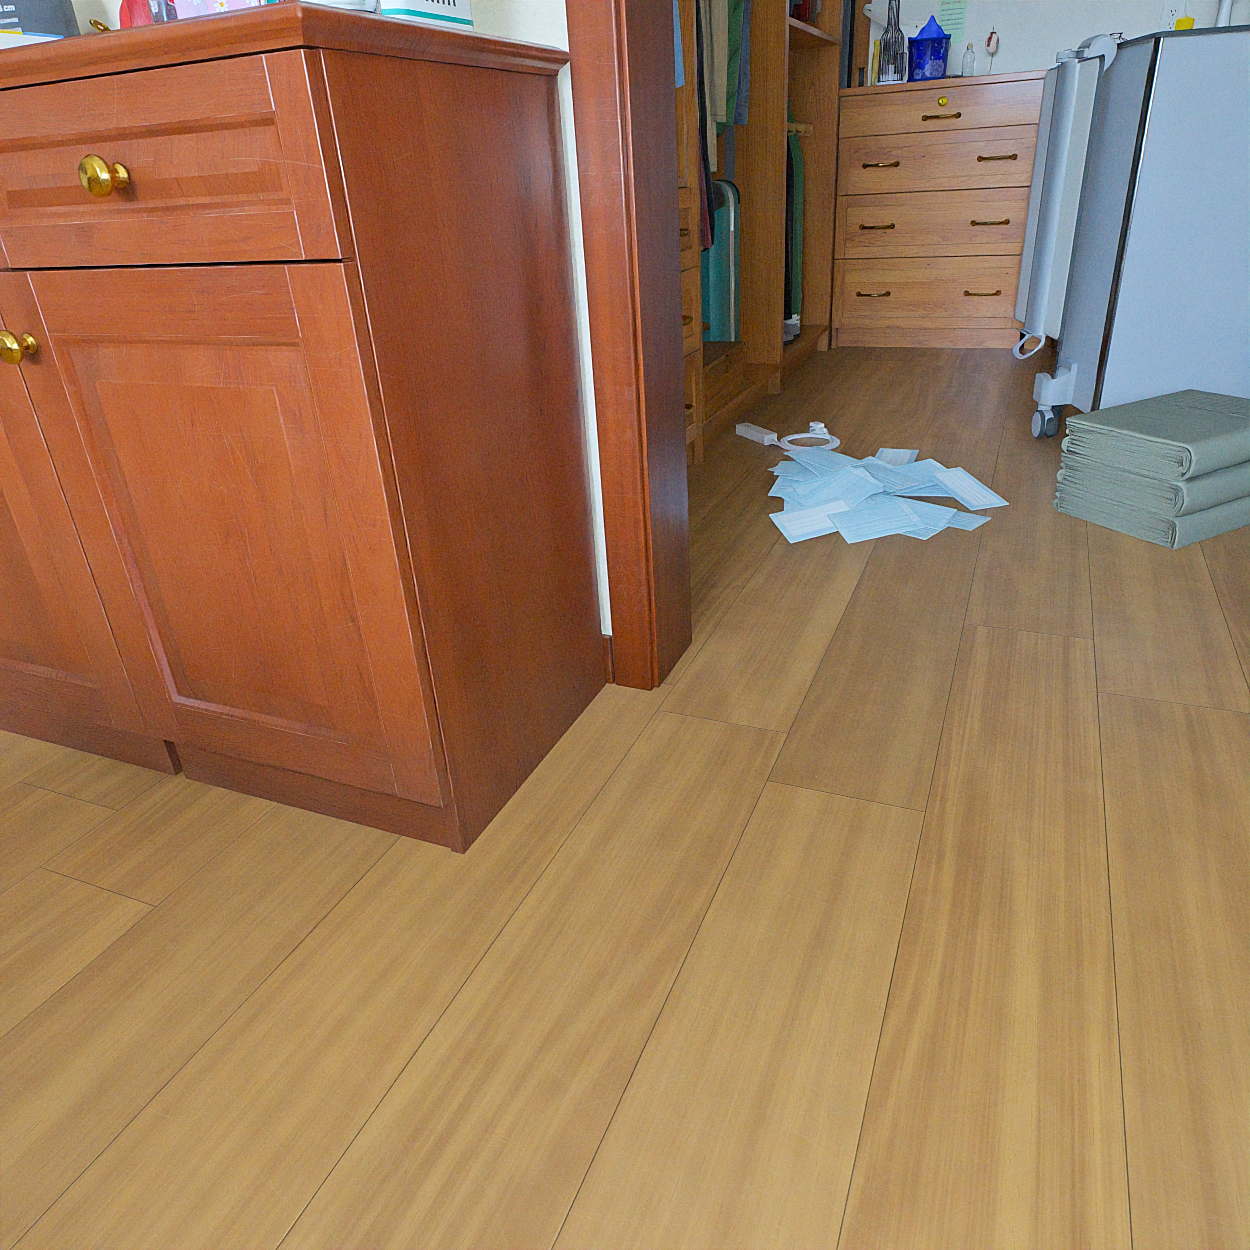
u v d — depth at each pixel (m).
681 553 1.364
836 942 0.893
